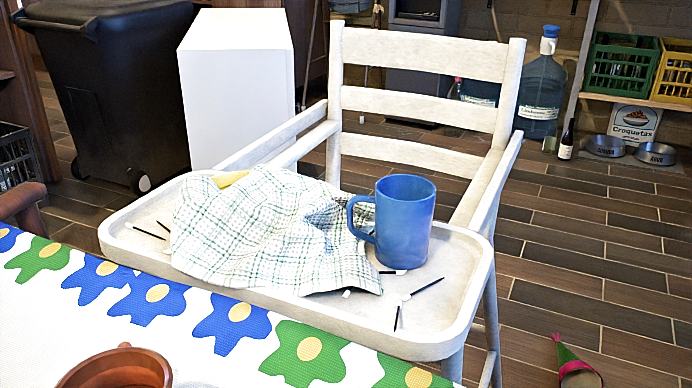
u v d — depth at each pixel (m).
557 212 2.312
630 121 2.941
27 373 0.490
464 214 0.778
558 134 3.128
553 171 2.678
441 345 0.506
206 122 1.716
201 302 0.555
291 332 0.514
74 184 2.470
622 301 1.787
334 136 1.129
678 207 2.369
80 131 2.325
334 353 0.491
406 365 0.481
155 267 0.620
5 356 0.506
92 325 0.536
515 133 0.978
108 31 1.984
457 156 1.048
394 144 1.101
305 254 0.604
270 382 0.472
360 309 0.565
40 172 2.230
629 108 2.914
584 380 1.449
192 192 0.652
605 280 1.888
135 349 0.396
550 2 2.977
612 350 1.586
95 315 0.546
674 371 1.517
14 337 0.526
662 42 2.675
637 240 2.124
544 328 1.665
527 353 1.569
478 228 0.683
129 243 0.668
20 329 0.533
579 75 2.679
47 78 3.964
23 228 1.056
